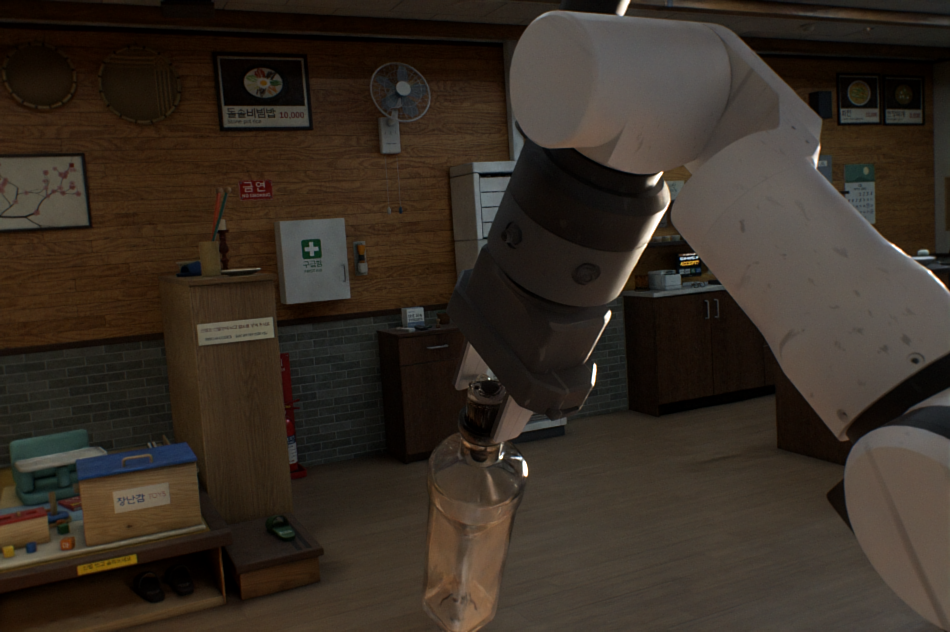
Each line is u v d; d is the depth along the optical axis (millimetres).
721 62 436
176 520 3323
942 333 323
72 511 3651
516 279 487
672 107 423
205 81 4974
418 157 5575
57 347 4708
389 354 5327
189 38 4924
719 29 451
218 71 4985
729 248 376
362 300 5463
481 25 5250
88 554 3166
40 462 3829
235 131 5063
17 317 4622
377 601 3295
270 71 5122
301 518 4354
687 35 429
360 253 5386
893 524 291
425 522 4169
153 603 3326
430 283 5660
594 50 387
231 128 5033
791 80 6937
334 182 5341
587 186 447
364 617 3162
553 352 509
